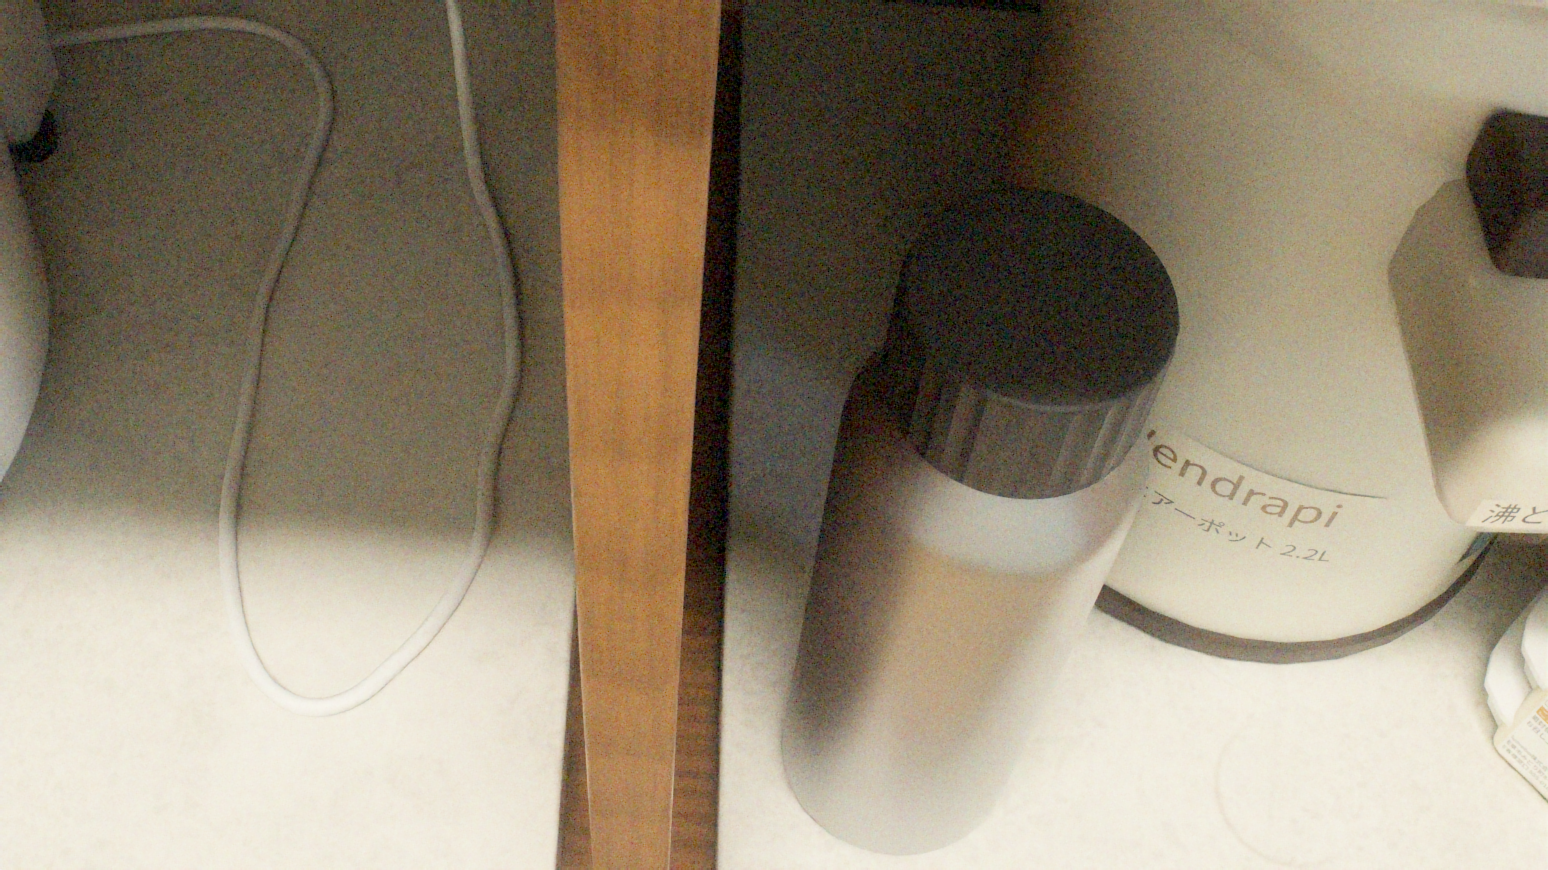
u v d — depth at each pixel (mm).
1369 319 396
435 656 514
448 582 529
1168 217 415
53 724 488
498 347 581
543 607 527
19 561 518
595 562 274
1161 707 524
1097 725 519
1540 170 327
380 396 566
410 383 570
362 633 516
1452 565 510
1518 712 504
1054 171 456
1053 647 389
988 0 749
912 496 349
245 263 594
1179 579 510
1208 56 376
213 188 612
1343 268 388
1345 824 504
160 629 510
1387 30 341
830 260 615
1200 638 526
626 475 253
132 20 661
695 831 517
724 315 631
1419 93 344
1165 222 417
